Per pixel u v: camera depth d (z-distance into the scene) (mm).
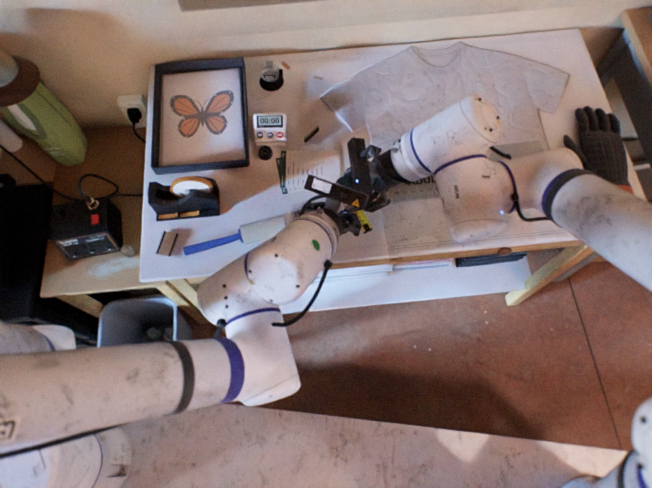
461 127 839
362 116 1226
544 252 1938
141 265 1084
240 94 1252
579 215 730
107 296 1798
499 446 1099
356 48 1317
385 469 1083
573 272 1787
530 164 852
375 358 1786
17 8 1114
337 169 1171
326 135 1211
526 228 1104
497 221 827
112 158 1476
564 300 1863
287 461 1091
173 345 654
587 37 1386
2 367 495
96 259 1351
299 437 1110
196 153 1186
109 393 557
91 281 1327
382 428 1116
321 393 1741
